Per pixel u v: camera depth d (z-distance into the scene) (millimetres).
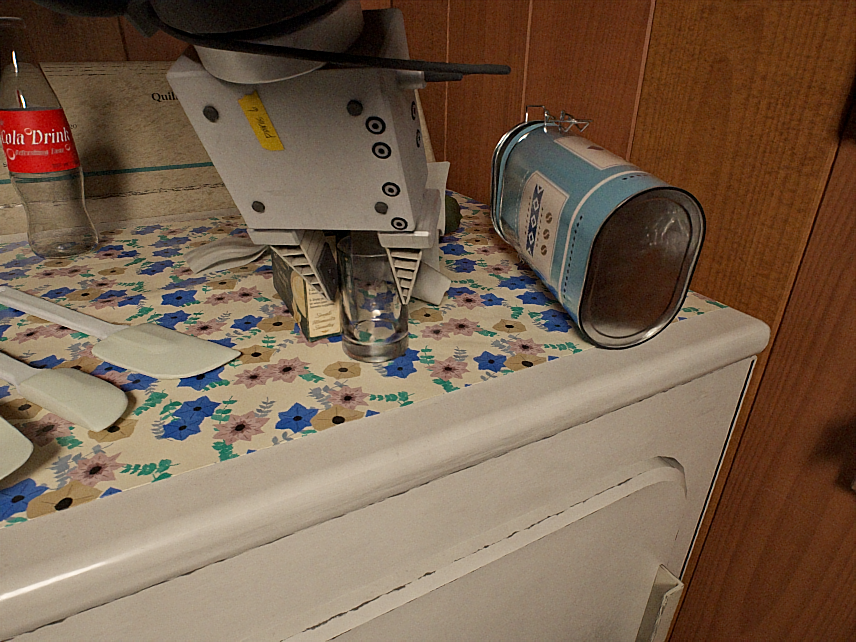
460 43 818
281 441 277
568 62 632
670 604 459
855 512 447
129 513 234
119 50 816
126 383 322
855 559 454
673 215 325
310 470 261
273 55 171
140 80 658
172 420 291
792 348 468
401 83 212
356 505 268
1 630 201
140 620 241
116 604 231
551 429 321
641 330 369
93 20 786
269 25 183
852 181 401
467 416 301
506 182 455
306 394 314
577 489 378
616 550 422
